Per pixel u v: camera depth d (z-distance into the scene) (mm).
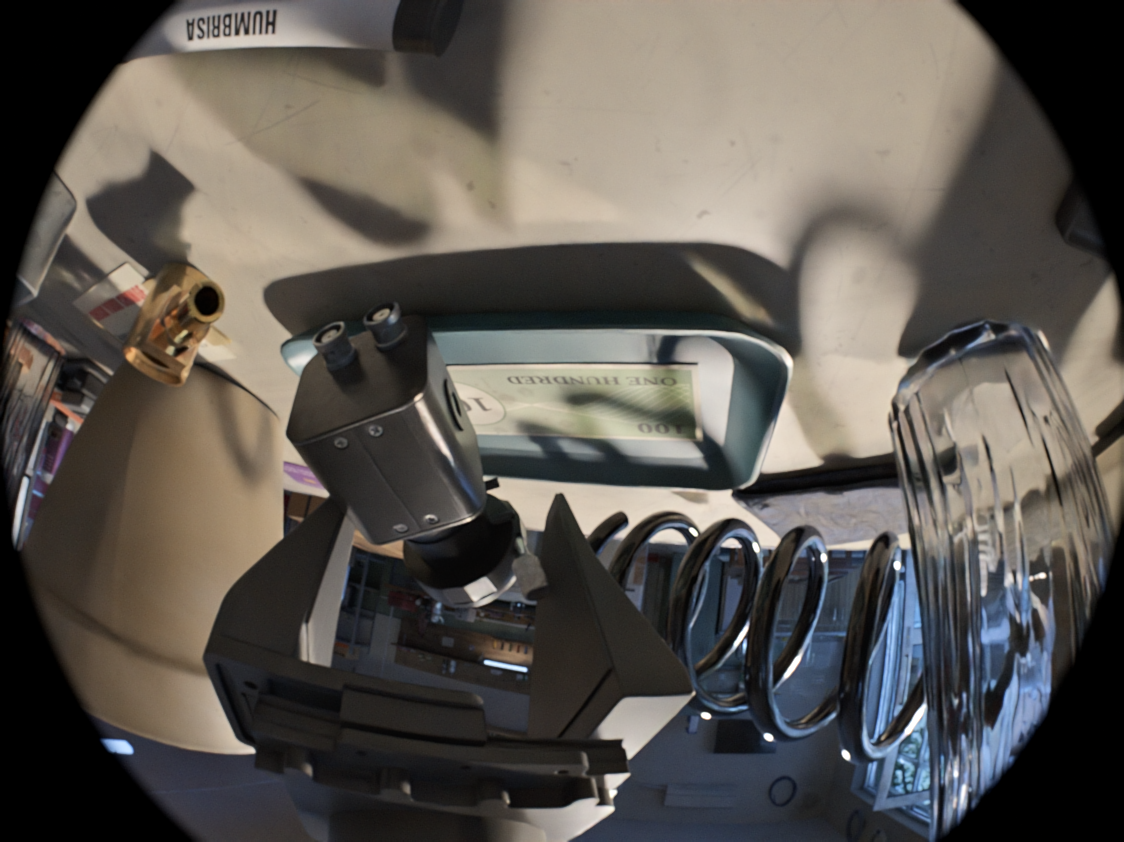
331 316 191
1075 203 65
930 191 92
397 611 6076
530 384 211
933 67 63
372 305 181
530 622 5522
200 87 86
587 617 127
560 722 127
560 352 186
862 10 59
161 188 121
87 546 161
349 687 84
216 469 239
